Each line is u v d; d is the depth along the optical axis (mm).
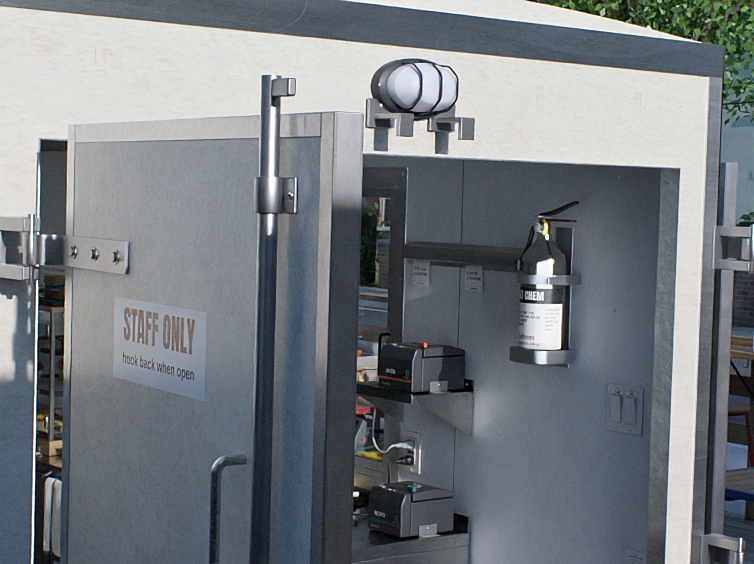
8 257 2627
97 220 2452
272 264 1957
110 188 2411
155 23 2780
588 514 3979
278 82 1927
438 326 4422
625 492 3880
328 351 1888
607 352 3922
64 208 6156
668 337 3659
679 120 3620
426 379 4231
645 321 3823
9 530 2669
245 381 2060
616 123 3496
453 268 4369
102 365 2440
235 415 2083
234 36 2880
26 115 2642
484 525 4283
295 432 1954
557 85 3380
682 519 3710
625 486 3880
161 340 2265
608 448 3923
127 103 2756
